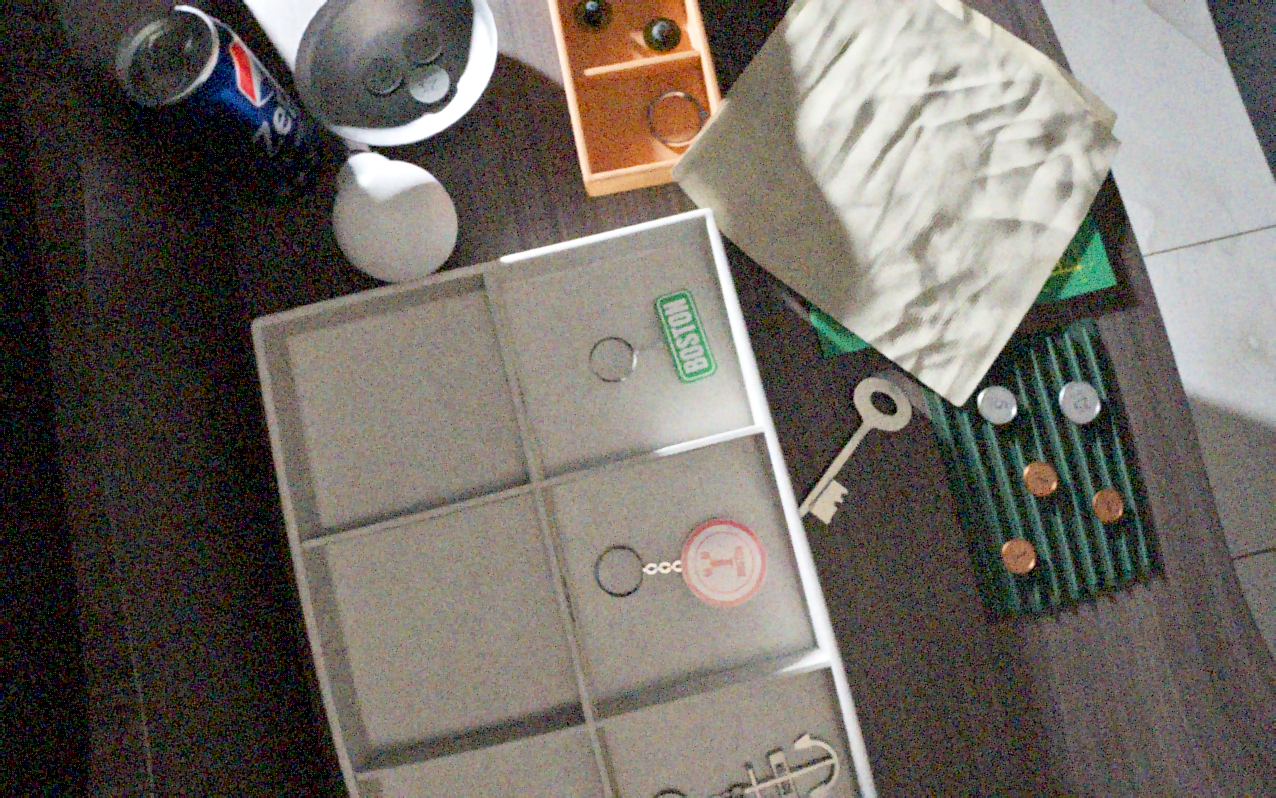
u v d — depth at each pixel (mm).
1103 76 1406
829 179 412
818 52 427
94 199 282
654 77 422
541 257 375
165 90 300
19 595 255
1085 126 420
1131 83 1405
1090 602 381
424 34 426
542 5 434
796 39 428
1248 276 1342
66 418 261
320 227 413
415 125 419
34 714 253
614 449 389
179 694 266
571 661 372
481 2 409
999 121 417
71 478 257
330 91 416
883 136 415
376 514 384
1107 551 382
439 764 339
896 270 403
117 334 283
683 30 426
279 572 377
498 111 424
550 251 375
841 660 345
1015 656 377
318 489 386
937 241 406
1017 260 404
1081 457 392
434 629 375
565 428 391
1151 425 396
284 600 375
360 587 378
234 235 413
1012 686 375
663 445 389
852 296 401
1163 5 1434
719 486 386
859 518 388
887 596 382
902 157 414
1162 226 1357
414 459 388
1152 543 386
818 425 396
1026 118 417
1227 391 1306
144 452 286
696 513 384
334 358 396
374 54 428
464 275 373
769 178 407
